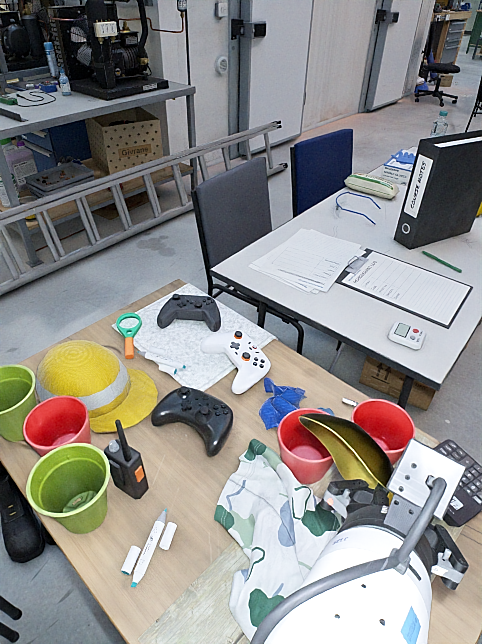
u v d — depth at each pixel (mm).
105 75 2498
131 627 564
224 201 1585
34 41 3201
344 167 2099
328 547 294
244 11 3222
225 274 1215
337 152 2025
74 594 1226
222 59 3340
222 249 1648
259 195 1748
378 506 344
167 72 3065
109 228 2921
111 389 818
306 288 1163
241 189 1643
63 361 804
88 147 3307
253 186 1696
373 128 4844
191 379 905
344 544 281
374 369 1790
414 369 942
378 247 1346
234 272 1224
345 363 1972
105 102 2504
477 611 582
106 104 2467
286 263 1258
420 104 5803
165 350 955
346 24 4372
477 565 629
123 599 590
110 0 2961
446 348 996
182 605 586
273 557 609
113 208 3109
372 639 192
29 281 2393
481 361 1993
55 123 2270
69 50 2643
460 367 1961
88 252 2614
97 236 2654
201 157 3050
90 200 2718
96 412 813
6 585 1237
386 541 283
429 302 1123
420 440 800
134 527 669
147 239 2812
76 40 2652
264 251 1314
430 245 1363
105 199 2740
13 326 2131
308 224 1455
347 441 457
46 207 2335
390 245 1357
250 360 890
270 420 815
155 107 3275
